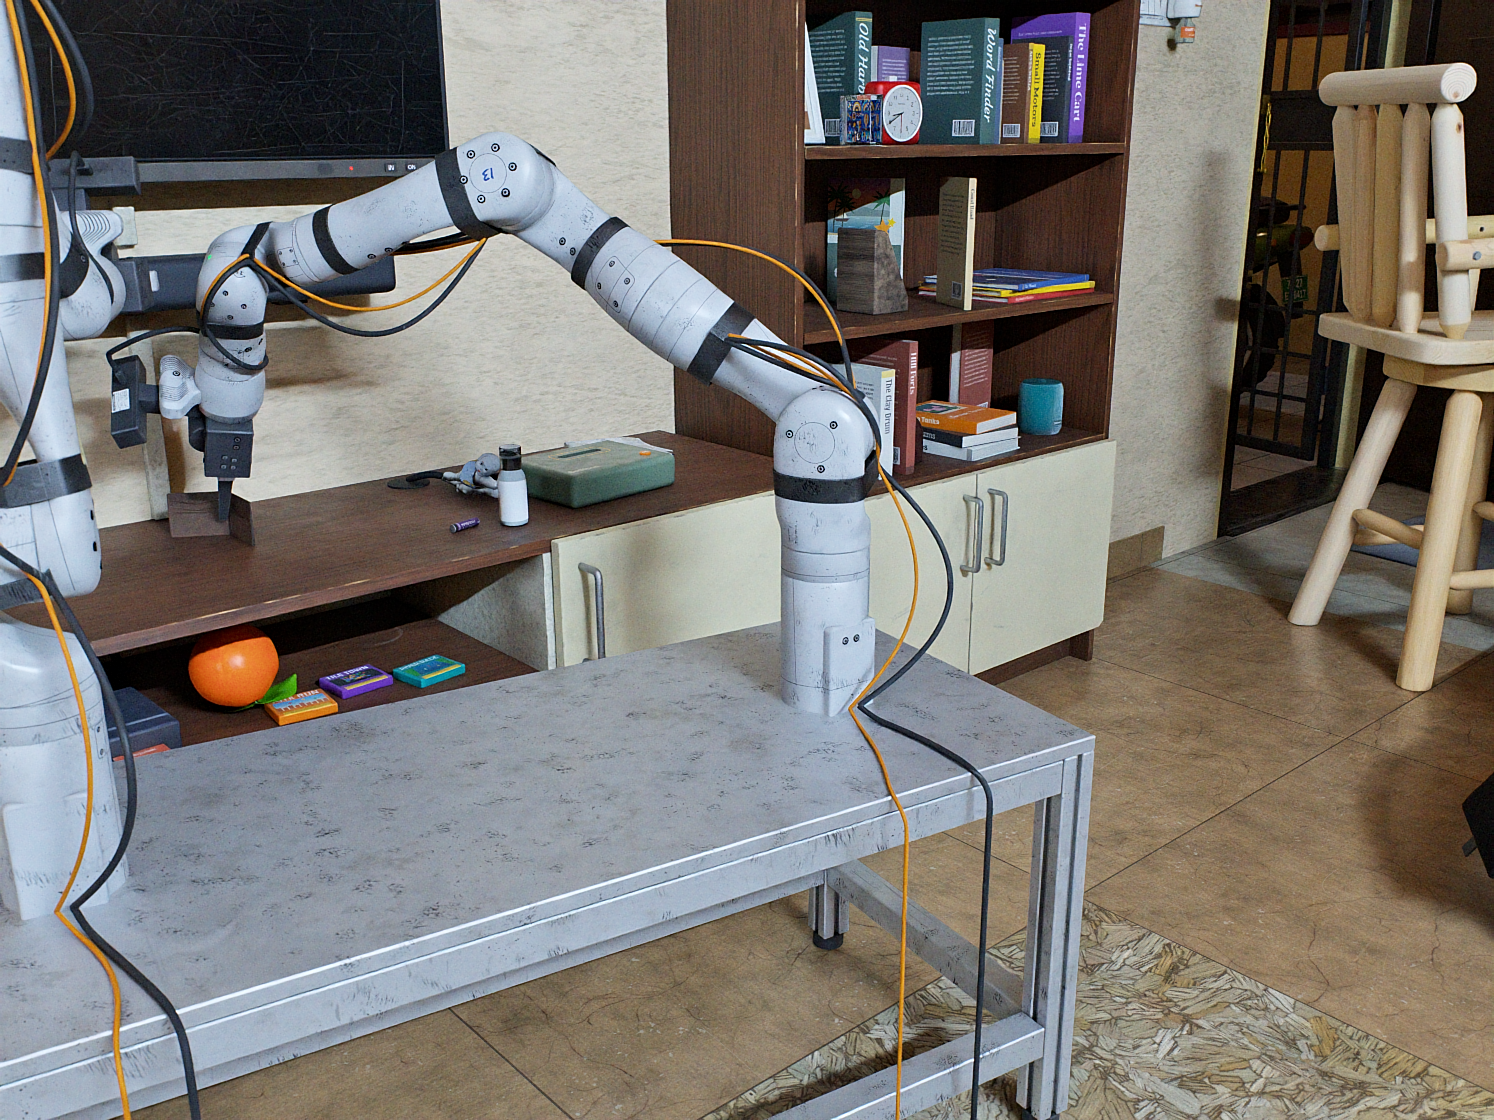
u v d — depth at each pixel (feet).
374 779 4.197
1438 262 8.004
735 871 3.838
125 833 3.190
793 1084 5.148
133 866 3.703
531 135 6.707
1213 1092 5.094
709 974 5.825
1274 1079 5.162
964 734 4.490
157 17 5.186
